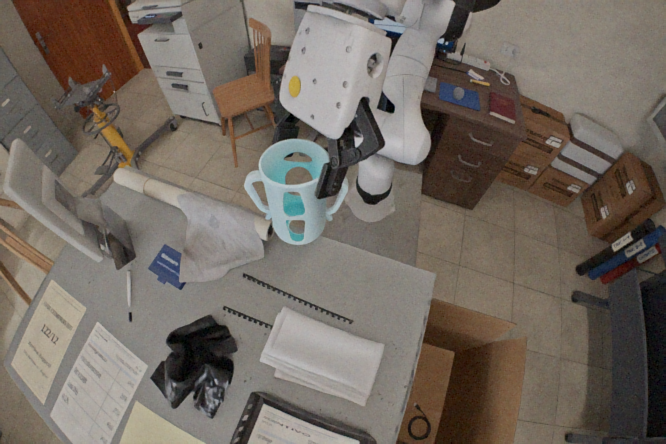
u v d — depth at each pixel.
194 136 2.135
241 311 0.591
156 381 0.484
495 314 1.462
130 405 0.455
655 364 0.859
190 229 0.692
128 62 2.563
